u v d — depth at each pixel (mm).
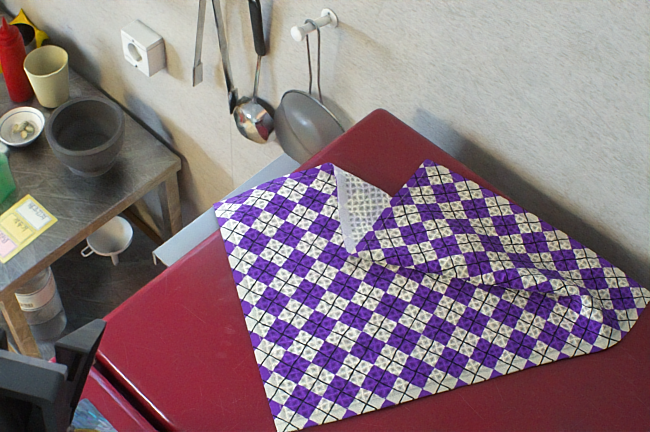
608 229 996
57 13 1750
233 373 855
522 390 858
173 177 1718
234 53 1355
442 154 1033
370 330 886
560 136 968
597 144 933
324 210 972
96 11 1614
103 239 1922
